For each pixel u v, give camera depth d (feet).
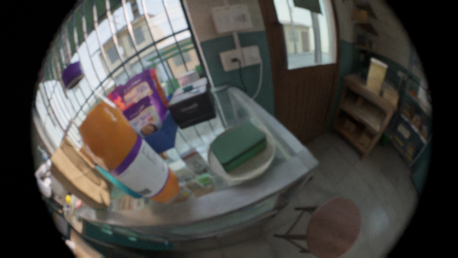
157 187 0.376
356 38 1.618
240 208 0.447
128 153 0.277
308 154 0.544
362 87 1.858
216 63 1.526
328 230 0.698
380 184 1.390
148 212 0.459
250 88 1.940
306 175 0.505
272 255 1.641
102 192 0.452
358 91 2.166
